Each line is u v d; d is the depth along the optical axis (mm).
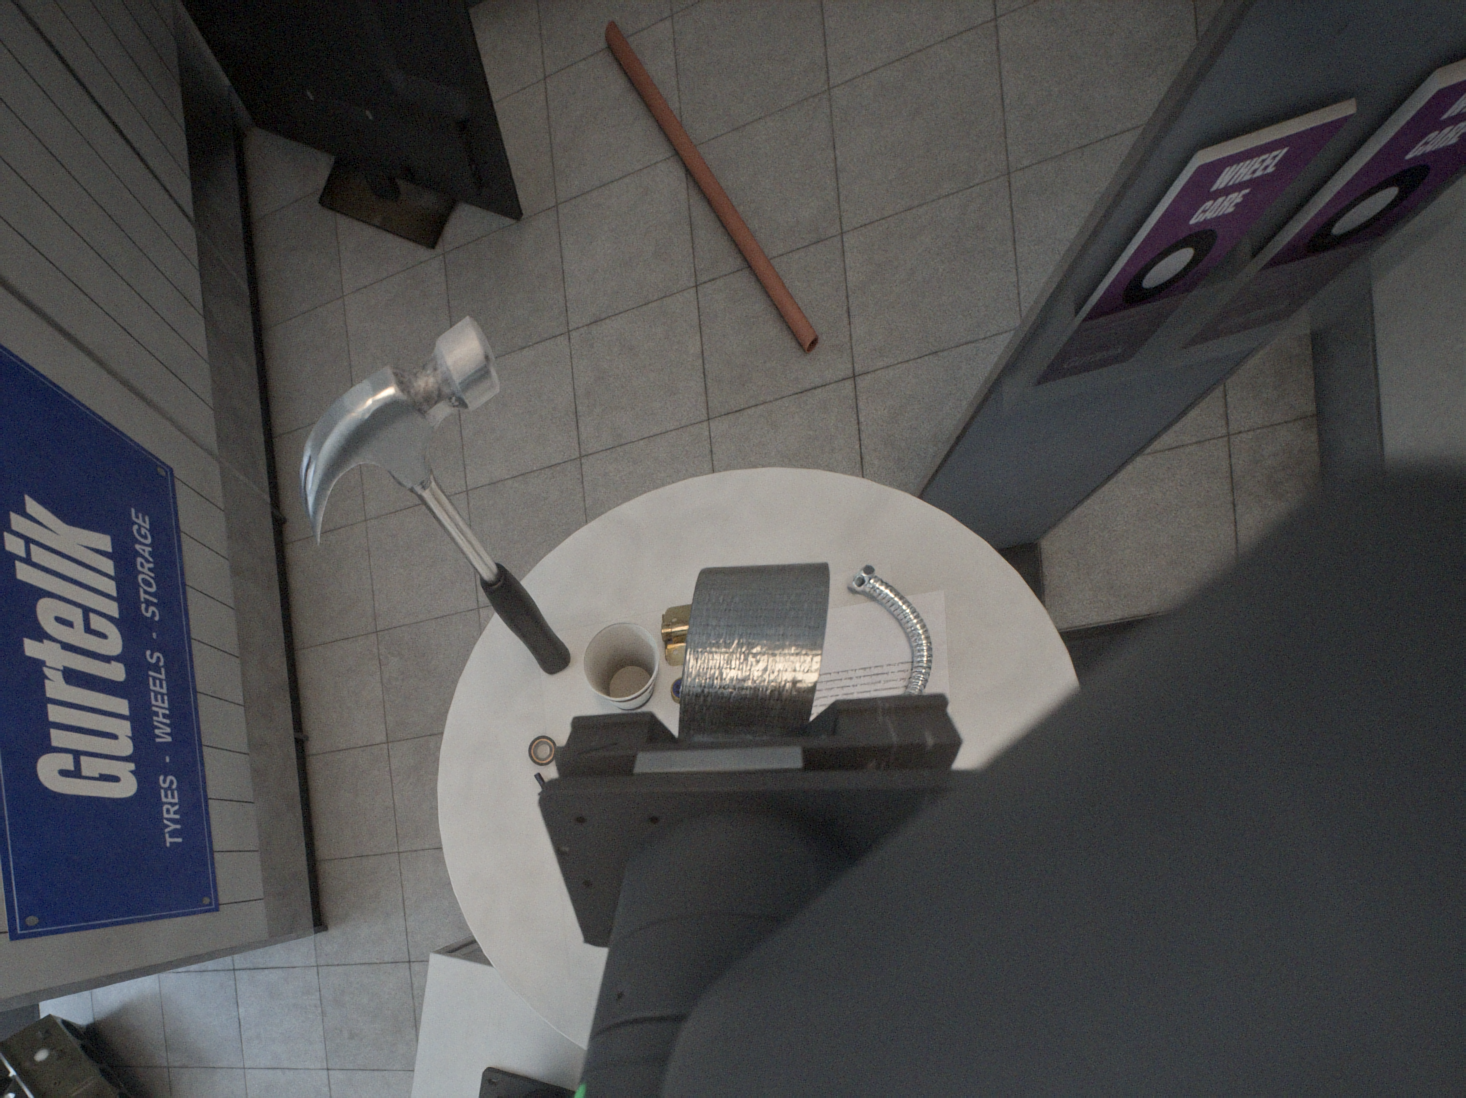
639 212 1206
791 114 1121
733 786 110
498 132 1079
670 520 503
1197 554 977
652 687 473
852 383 1110
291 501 1470
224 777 1180
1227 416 959
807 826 110
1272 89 394
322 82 1151
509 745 552
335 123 1226
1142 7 969
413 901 1419
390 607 1404
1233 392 956
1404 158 426
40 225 915
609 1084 82
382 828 1435
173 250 1174
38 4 945
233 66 1236
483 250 1303
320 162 1409
